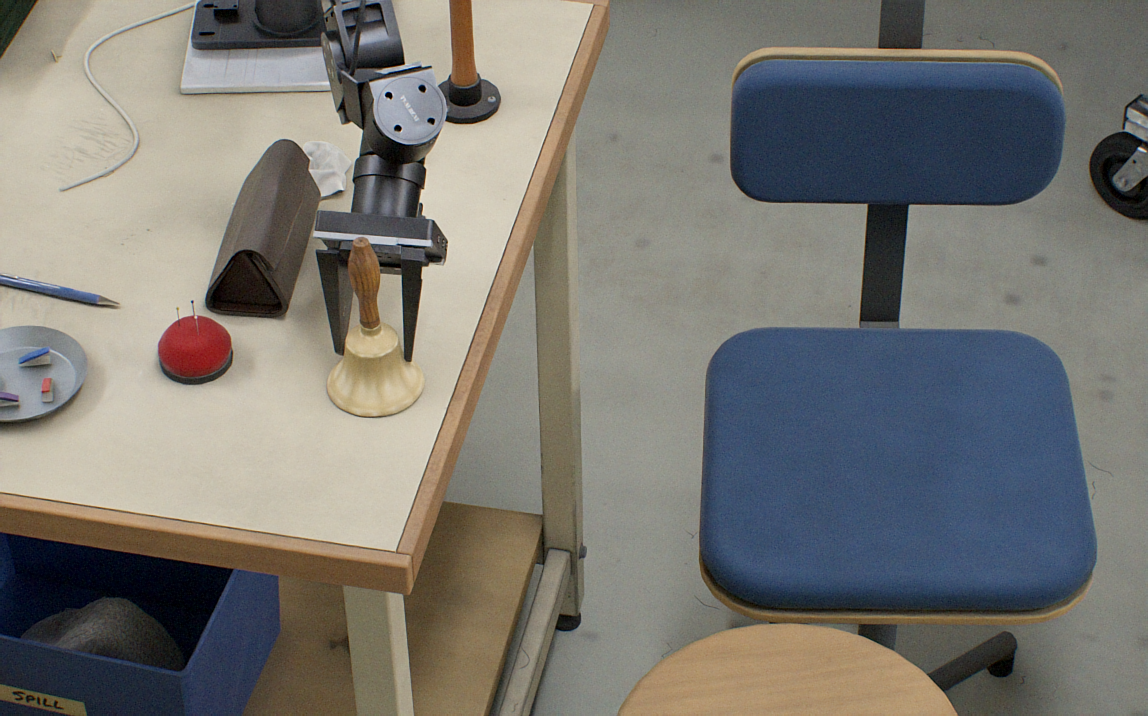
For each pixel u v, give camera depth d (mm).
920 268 3759
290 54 2645
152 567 3045
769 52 2730
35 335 2344
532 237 2485
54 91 2626
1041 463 2737
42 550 3078
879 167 2769
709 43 4163
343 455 2241
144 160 2541
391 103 2199
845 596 2626
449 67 2641
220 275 2342
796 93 2711
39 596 3089
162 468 2233
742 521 2684
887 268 2937
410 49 2665
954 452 2751
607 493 3443
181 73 2643
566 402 3010
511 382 3600
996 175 2770
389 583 2165
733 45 4158
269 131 2570
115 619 2915
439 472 2226
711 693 2495
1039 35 4168
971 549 2650
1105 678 3196
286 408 2284
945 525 2675
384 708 2329
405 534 2173
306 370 2319
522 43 2669
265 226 2344
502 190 2497
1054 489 2709
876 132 2739
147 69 2649
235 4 2678
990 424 2781
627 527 3398
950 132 2736
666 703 2485
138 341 2351
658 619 3281
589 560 3357
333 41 2271
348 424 2269
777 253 3788
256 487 2215
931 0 4241
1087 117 4011
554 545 3169
